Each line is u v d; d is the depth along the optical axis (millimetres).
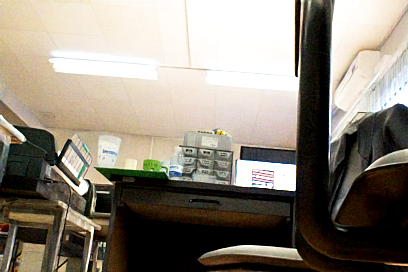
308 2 513
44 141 2151
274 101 6315
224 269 1458
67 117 7705
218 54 5213
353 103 5302
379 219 496
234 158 8105
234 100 6405
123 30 4909
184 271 2510
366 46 4775
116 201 2060
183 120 7341
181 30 4805
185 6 4392
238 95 6233
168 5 4402
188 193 2069
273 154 2667
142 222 2590
